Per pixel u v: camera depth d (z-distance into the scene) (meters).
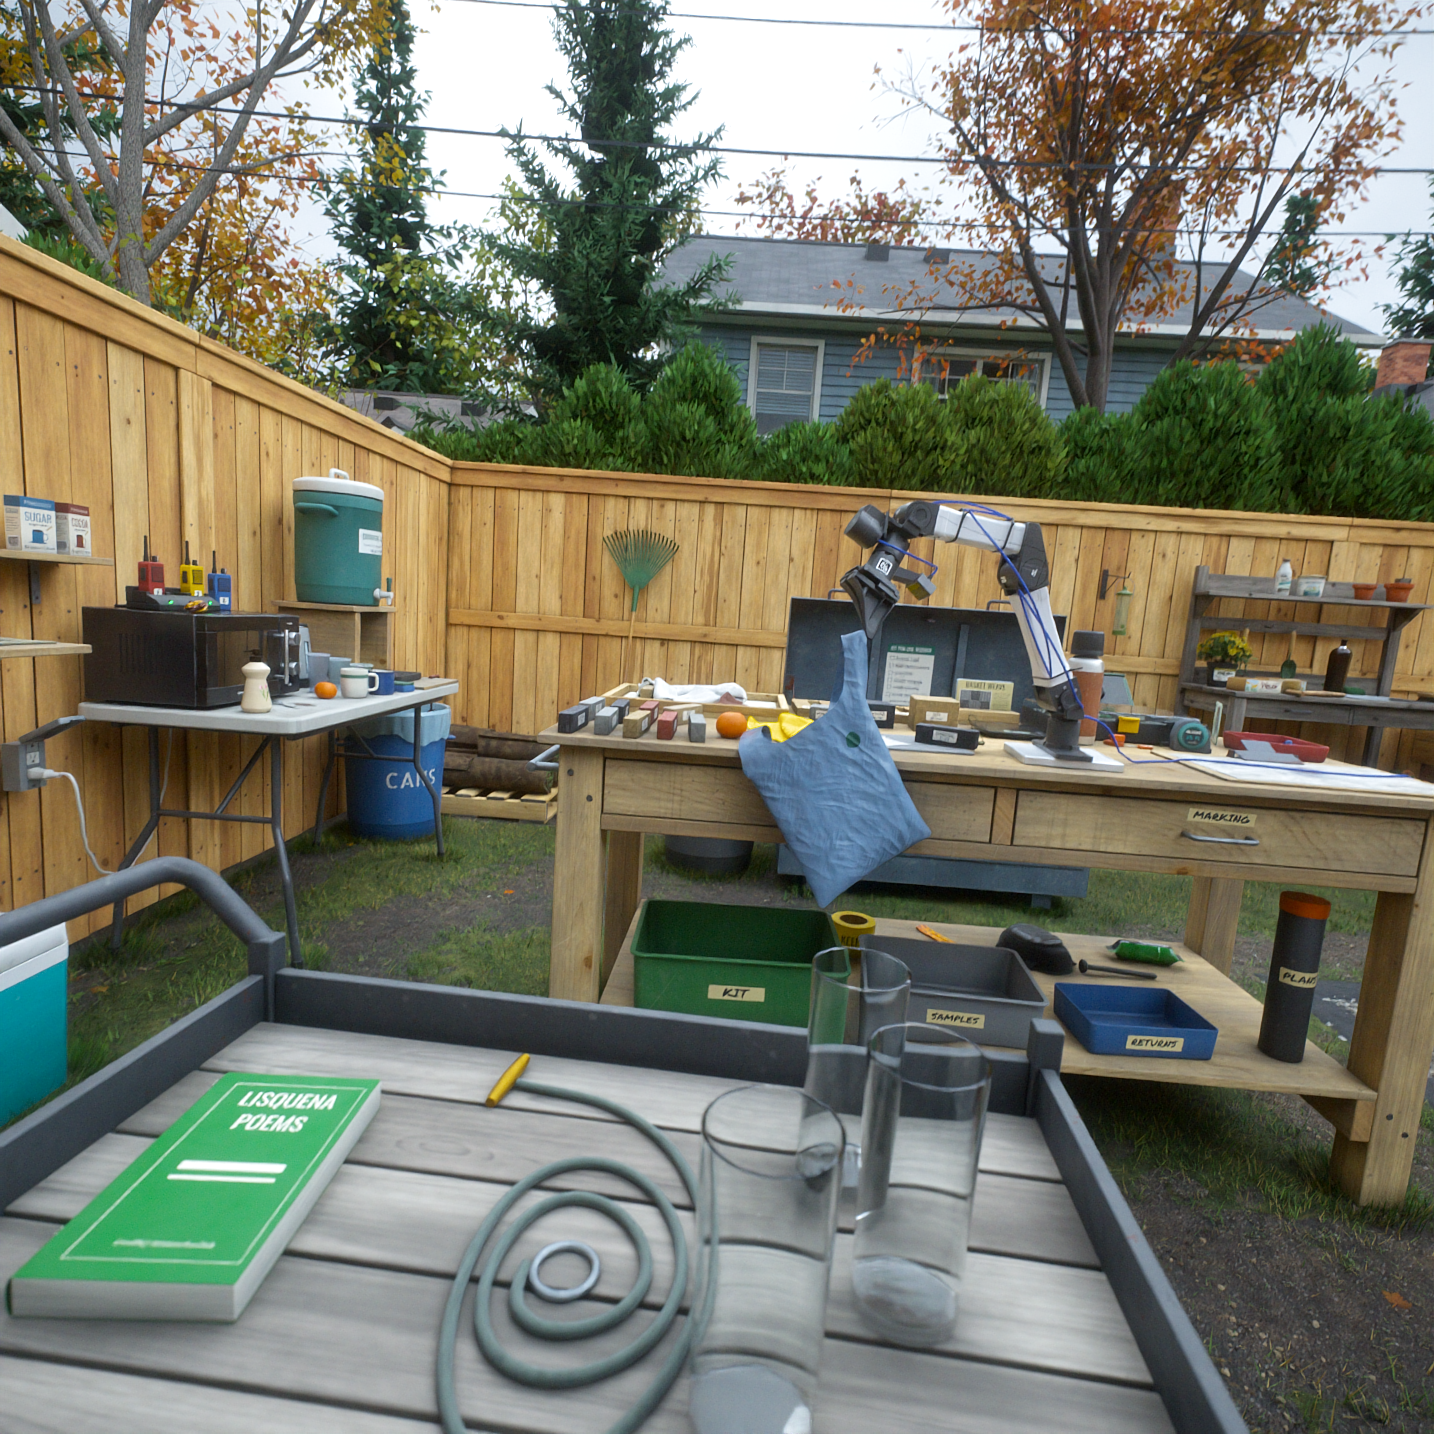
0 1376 0.382
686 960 1.660
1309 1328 1.347
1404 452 5.700
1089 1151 0.535
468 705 4.935
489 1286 0.439
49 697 2.169
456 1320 0.419
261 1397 0.379
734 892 3.205
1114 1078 2.049
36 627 2.116
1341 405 5.246
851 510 4.686
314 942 2.503
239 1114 0.540
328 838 3.519
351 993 0.694
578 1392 0.390
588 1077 0.645
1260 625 4.622
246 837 3.067
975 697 2.209
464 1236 0.479
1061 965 2.058
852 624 3.774
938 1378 0.411
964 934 2.281
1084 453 5.617
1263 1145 1.822
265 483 3.025
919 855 3.177
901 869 3.193
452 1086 0.621
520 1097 0.613
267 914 2.677
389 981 0.697
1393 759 4.782
